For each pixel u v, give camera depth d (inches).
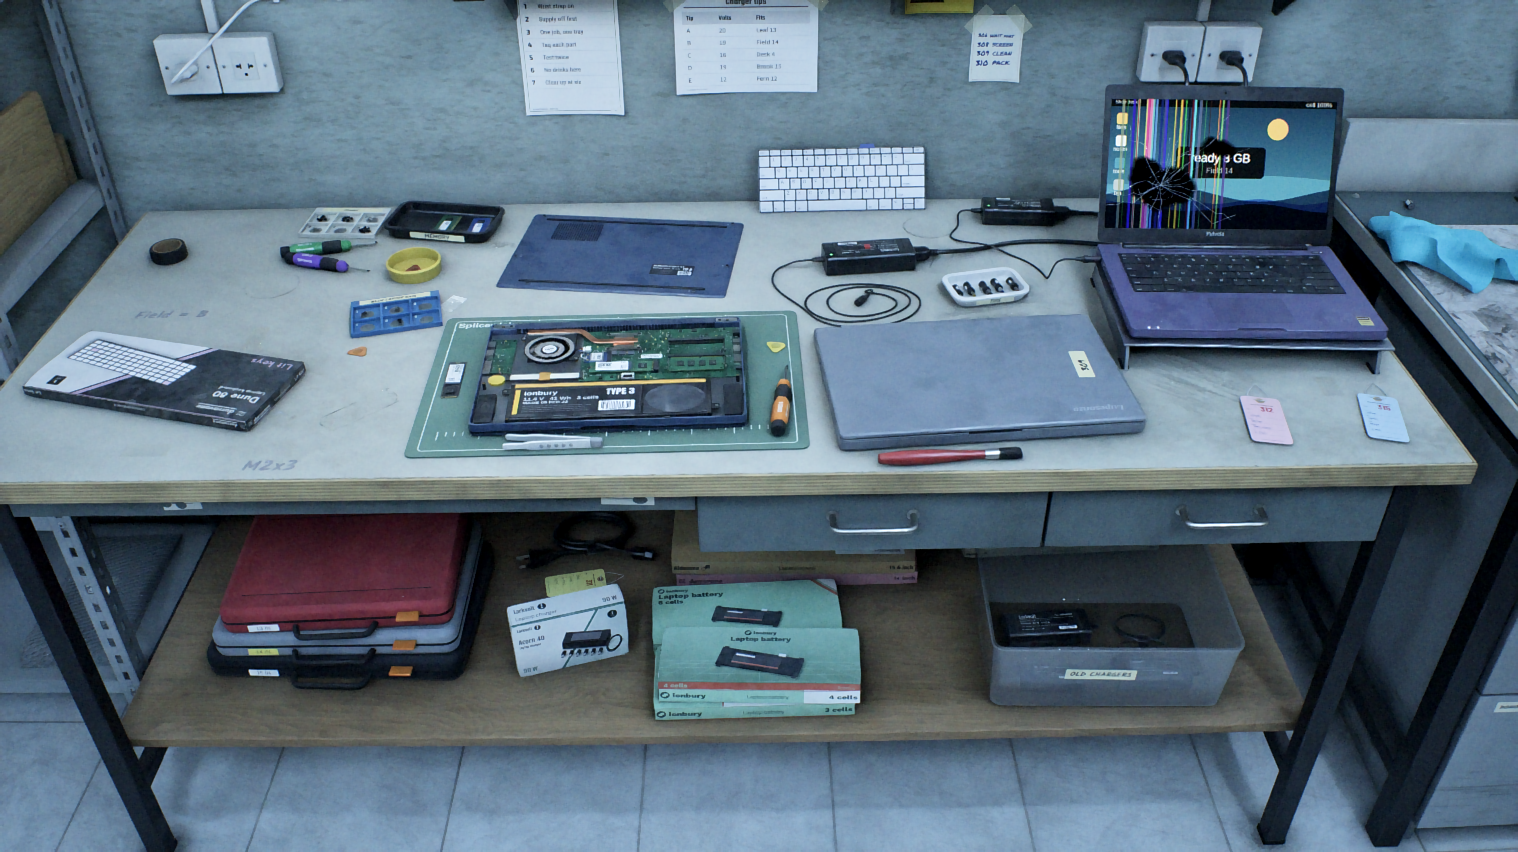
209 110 75.28
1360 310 63.24
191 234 75.86
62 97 74.00
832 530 58.85
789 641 73.45
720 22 72.72
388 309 68.24
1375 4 72.52
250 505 58.96
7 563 89.25
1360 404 60.49
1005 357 62.35
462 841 75.97
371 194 78.69
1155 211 68.54
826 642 73.37
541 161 77.62
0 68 73.43
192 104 75.03
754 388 61.89
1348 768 79.82
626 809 77.88
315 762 80.81
